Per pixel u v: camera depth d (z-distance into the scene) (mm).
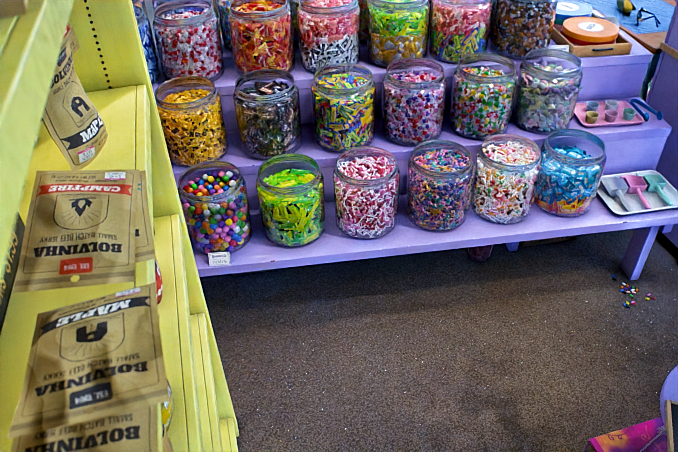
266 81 2154
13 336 652
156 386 546
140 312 634
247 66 2155
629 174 2306
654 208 2136
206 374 1391
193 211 1912
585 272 2487
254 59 2144
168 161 1250
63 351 591
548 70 2185
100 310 642
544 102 2132
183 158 2062
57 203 758
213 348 1640
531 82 2155
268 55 2107
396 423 1967
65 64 849
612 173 2338
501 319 2302
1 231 280
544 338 2225
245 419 1989
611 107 2295
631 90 2389
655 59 2460
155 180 1260
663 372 2091
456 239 2062
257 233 2107
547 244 2626
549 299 2375
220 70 2234
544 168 2108
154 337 609
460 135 2203
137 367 566
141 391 541
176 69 2109
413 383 2086
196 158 2049
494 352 2181
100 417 547
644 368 2107
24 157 334
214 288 2461
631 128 2224
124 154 932
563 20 2430
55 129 858
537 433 1925
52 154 938
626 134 2219
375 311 2348
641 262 2379
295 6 2271
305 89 2191
